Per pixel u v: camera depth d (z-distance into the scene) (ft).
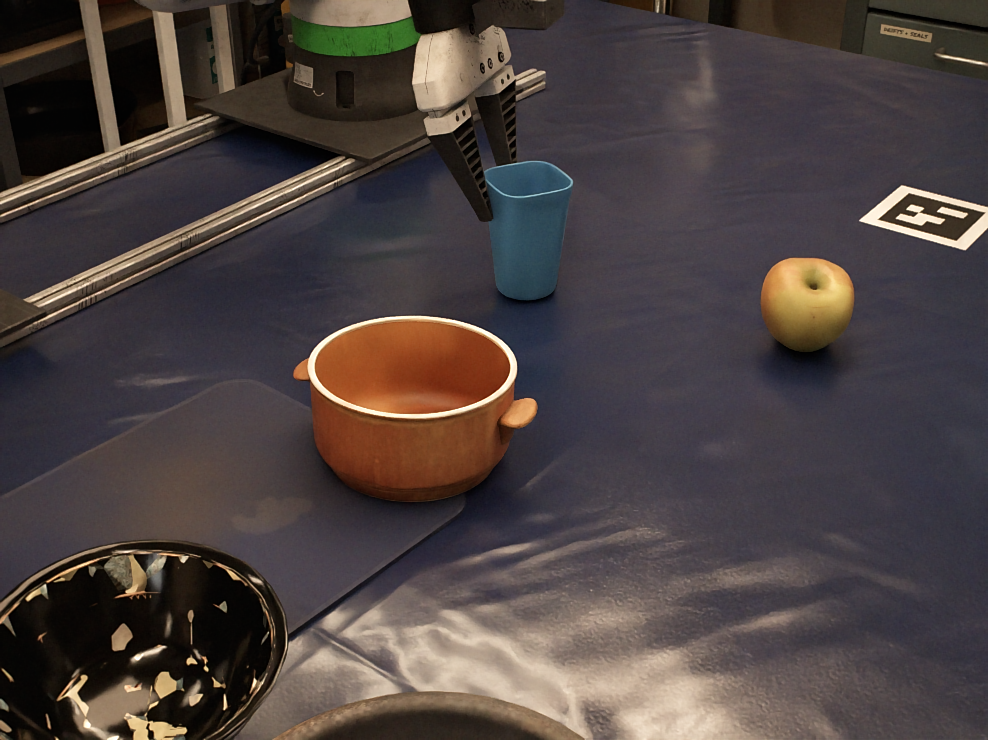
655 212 4.023
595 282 3.637
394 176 4.259
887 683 2.345
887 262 3.736
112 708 2.187
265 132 4.586
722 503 2.790
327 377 2.916
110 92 9.317
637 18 5.701
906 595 2.543
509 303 3.536
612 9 5.814
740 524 2.730
